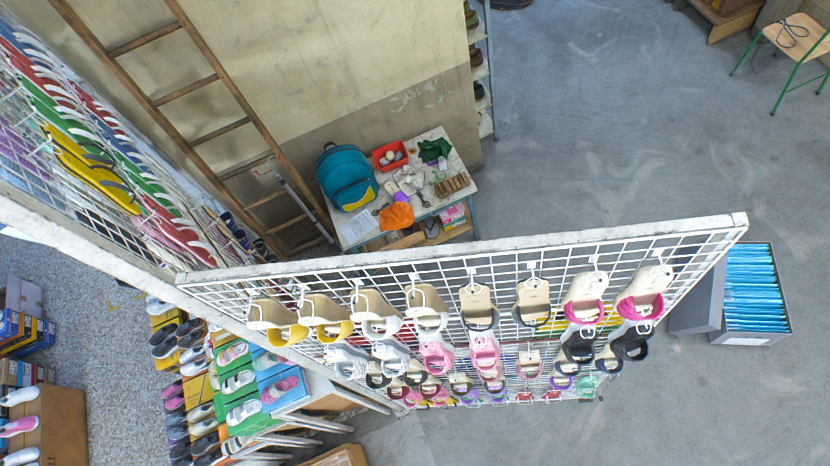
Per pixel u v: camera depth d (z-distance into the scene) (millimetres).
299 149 2888
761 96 3630
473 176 3796
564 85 4025
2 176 800
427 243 3343
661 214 3366
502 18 4509
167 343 3014
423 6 2391
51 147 1162
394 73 2678
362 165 2706
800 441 2629
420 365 1637
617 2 4330
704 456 2686
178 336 2858
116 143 1528
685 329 2840
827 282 2964
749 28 3931
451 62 2770
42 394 3224
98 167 1100
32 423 3066
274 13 2131
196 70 2215
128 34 1967
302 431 3032
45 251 4296
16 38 1417
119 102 2199
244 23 2117
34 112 1008
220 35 2121
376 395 2511
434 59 2703
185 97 2308
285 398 2066
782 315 2721
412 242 3310
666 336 3006
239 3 2036
